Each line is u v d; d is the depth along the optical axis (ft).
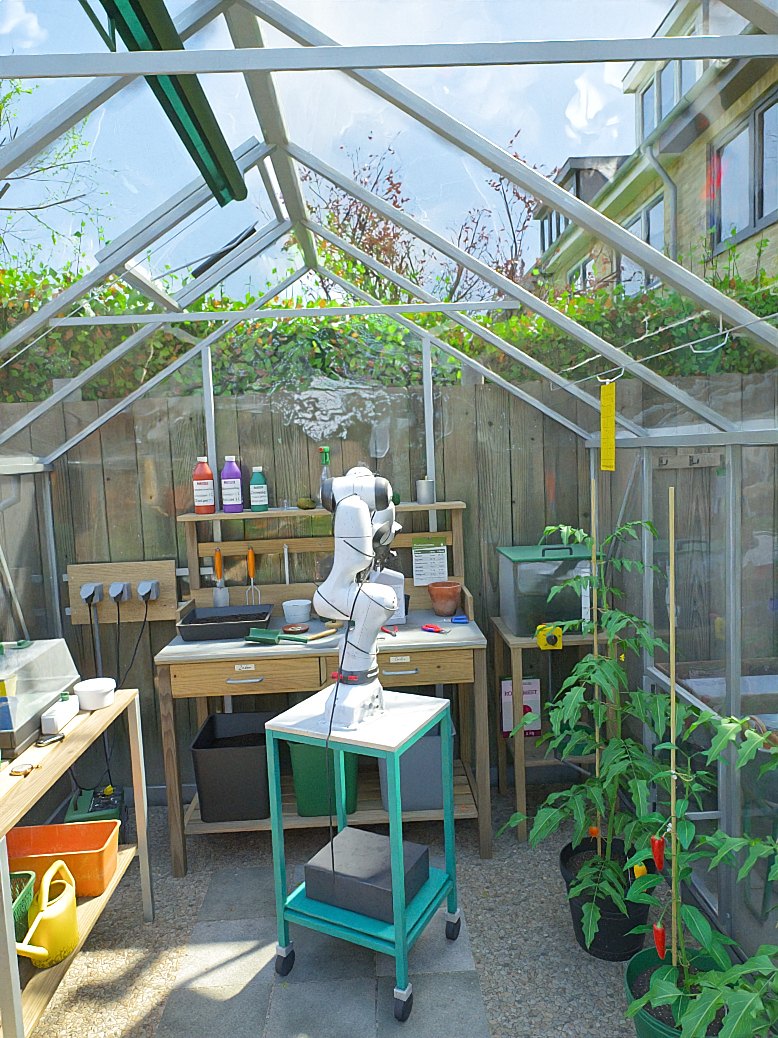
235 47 4.533
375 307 6.128
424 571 10.087
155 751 10.566
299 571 10.399
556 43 2.223
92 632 9.852
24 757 5.998
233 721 9.855
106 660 10.420
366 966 6.994
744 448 10.454
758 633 10.708
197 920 7.803
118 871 7.224
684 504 10.496
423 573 10.088
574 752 9.157
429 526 10.262
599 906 6.820
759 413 10.416
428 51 2.212
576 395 8.181
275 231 7.913
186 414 10.148
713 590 10.626
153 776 10.598
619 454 10.401
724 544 10.570
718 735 3.865
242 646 8.622
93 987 6.876
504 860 8.692
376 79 4.057
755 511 10.542
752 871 8.266
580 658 10.193
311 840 9.334
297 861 8.864
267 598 10.136
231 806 8.799
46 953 5.826
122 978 6.980
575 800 6.722
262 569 10.381
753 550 10.593
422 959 7.056
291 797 9.396
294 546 10.076
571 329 6.165
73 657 10.401
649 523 7.014
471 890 8.130
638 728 10.778
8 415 10.071
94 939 7.572
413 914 6.645
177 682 8.391
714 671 9.138
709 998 3.879
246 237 7.076
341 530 6.663
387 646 8.388
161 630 10.411
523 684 9.752
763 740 3.762
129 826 9.898
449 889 7.157
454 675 8.492
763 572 10.628
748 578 10.628
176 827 8.573
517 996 6.533
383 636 8.803
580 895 6.939
